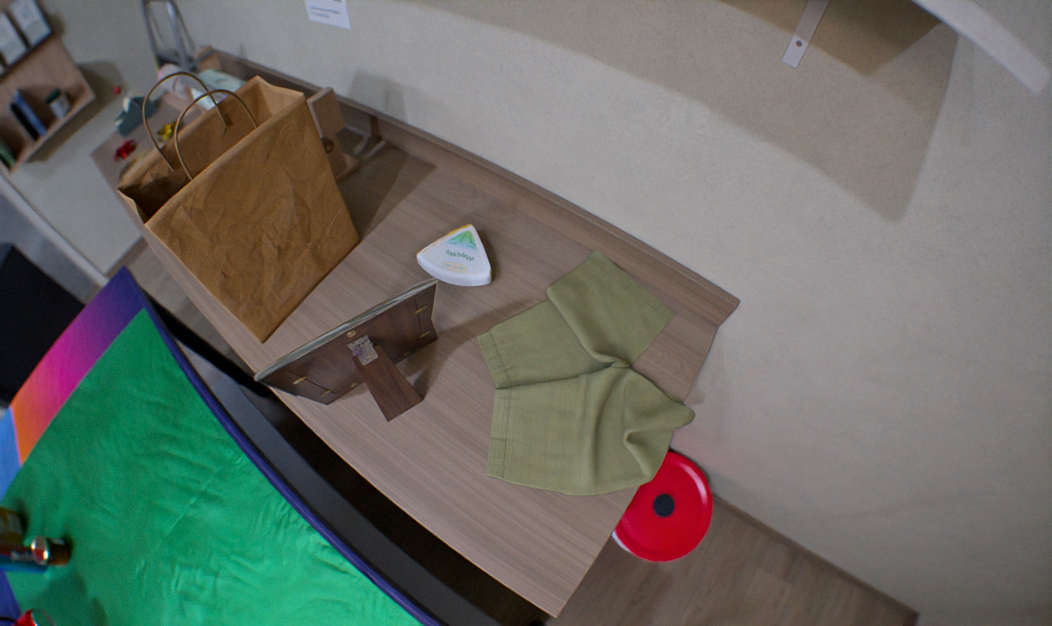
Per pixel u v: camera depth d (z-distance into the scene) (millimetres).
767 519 1210
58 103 983
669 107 473
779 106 382
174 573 494
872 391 563
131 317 719
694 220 583
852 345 536
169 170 454
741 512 1274
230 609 482
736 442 971
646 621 1159
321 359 421
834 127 355
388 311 421
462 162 781
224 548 530
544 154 669
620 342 664
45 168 1129
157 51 1221
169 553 509
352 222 697
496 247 749
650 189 592
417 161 854
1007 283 295
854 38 275
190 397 648
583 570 502
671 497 1131
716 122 448
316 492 1125
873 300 461
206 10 904
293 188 541
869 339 506
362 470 556
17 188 1033
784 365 671
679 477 1169
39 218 1189
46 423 580
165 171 449
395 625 502
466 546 514
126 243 1717
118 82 1264
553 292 689
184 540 525
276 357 631
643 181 589
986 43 100
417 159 857
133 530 516
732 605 1170
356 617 503
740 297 632
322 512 1098
